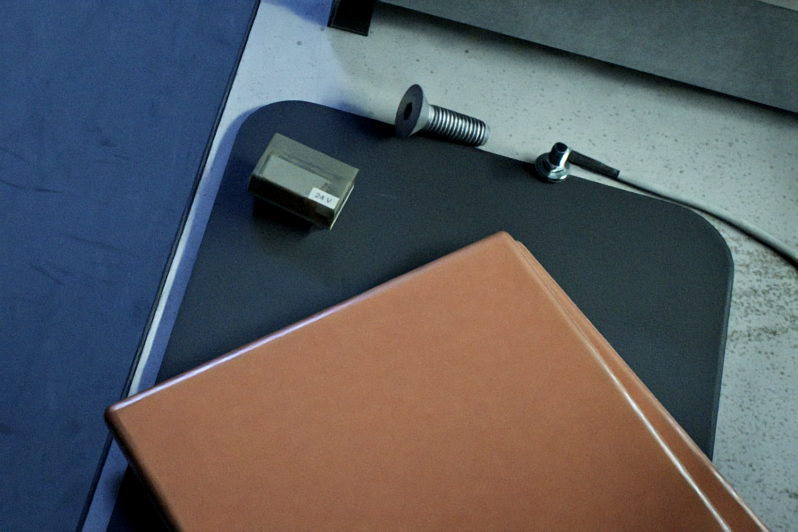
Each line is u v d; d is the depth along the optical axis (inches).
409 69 25.69
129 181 62.54
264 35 25.75
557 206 24.47
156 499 20.85
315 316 22.45
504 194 24.49
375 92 25.39
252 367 21.92
